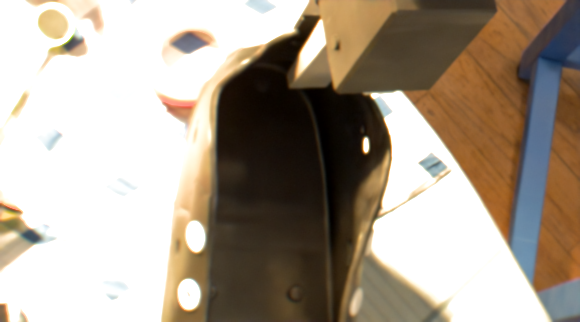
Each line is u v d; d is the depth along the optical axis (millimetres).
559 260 1680
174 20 758
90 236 727
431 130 795
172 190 745
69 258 721
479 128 1714
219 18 764
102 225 731
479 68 1742
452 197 781
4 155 731
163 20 756
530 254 1535
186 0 783
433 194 779
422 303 757
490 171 1698
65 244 723
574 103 1756
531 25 1779
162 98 756
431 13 436
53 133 741
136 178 743
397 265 761
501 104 1732
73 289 716
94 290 718
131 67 762
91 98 752
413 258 764
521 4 1786
